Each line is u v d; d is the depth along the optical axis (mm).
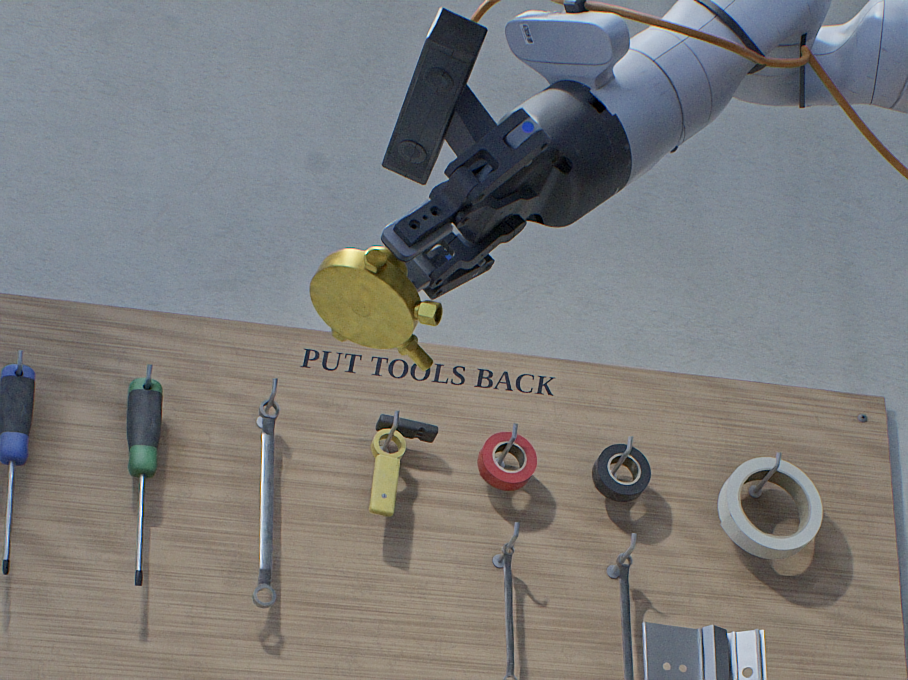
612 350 2193
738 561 2131
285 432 2043
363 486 2046
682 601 2099
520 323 2174
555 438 2120
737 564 2129
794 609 2130
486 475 2045
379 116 2208
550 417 2126
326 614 1994
